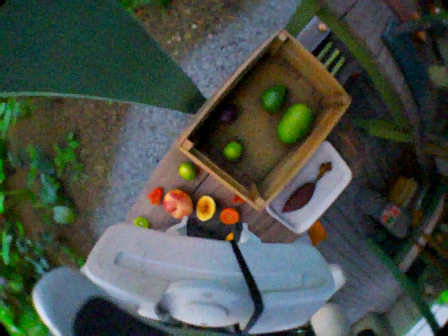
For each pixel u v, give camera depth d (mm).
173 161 528
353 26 200
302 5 265
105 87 133
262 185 504
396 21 149
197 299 79
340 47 677
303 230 563
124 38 104
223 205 563
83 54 78
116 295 73
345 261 1434
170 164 531
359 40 220
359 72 735
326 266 102
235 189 410
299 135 422
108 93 144
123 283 77
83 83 100
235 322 88
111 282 74
